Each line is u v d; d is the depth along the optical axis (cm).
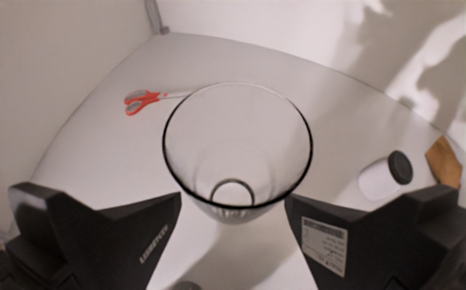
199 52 48.1
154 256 6.5
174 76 42.9
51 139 34.4
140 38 51.9
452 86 22.0
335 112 36.1
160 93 39.1
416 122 34.9
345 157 30.7
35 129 28.6
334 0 28.0
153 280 21.4
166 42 52.9
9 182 22.2
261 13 39.6
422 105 33.4
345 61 39.7
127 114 36.4
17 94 20.7
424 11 16.0
